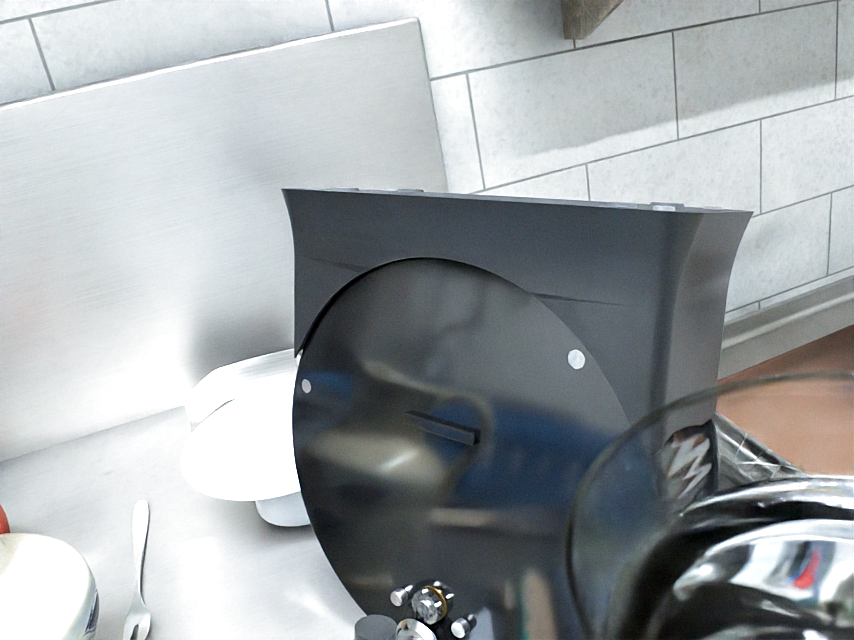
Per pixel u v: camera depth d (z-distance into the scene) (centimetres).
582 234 20.5
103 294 50.8
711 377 23.5
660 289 19.5
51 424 52.6
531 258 21.9
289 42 49.5
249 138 50.7
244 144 50.7
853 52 69.5
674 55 62.6
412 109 54.0
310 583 35.8
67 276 49.5
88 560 40.1
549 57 58.7
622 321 20.3
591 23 54.0
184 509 43.2
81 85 46.1
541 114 60.2
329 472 29.5
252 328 55.5
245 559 38.2
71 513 44.6
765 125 68.7
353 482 28.7
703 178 68.2
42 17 45.5
